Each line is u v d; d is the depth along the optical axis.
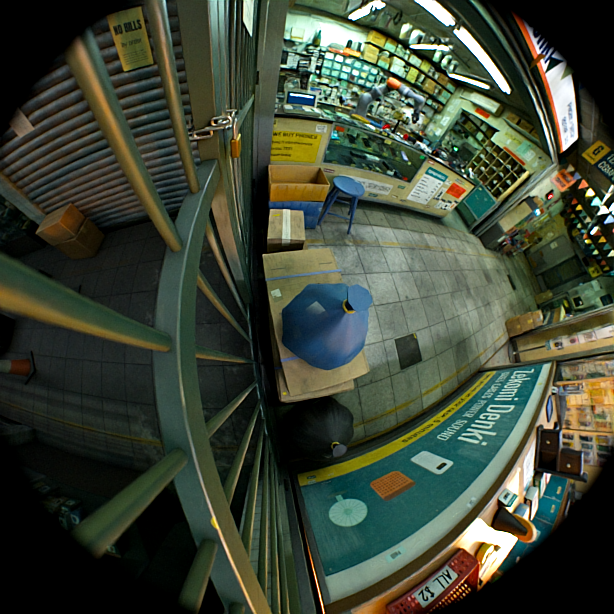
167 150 0.826
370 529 0.252
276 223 1.120
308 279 0.904
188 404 0.107
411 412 1.103
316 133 1.088
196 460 0.082
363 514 0.331
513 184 1.456
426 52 1.052
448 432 0.689
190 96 0.117
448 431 0.699
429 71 1.454
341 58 1.500
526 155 1.114
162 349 0.105
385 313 1.423
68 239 0.711
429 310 1.540
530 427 0.300
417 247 1.877
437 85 1.721
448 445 0.571
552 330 1.048
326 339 0.493
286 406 1.008
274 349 0.905
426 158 1.296
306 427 0.712
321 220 1.611
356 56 1.430
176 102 0.078
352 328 0.489
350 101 2.532
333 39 1.225
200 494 0.067
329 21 0.910
